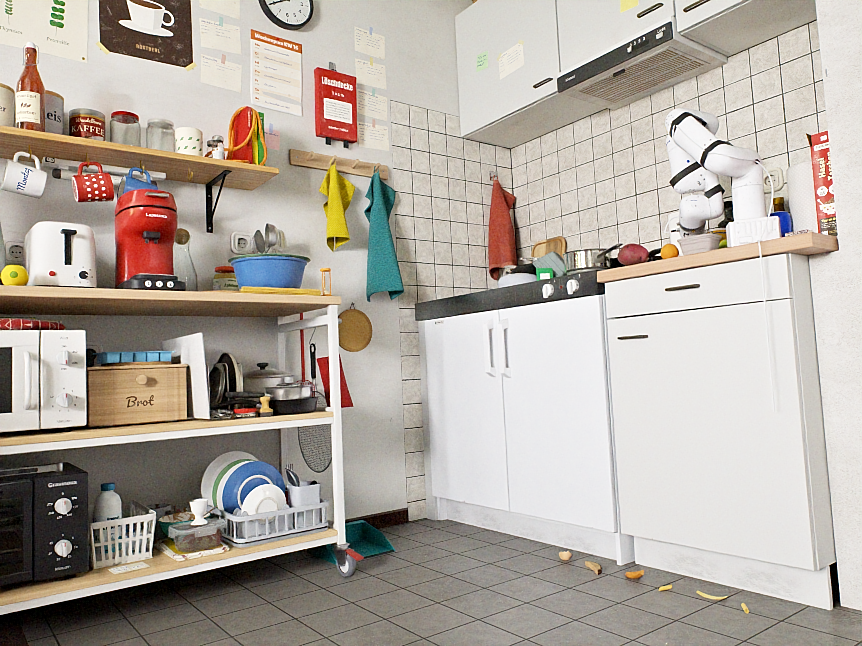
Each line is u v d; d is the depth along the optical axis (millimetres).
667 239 2575
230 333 2354
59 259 1722
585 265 2201
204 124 2367
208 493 2107
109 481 2081
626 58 2317
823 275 1656
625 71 2412
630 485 1974
